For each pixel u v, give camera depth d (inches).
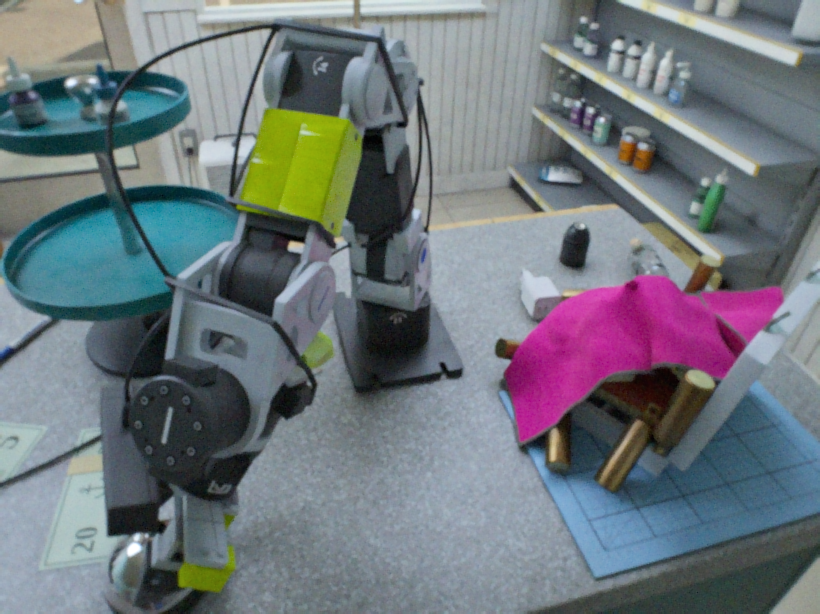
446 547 19.80
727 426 24.04
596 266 33.78
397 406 24.92
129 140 19.89
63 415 24.16
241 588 18.53
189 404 12.91
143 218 28.06
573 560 19.46
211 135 103.75
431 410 24.77
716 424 19.09
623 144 91.42
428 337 27.68
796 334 76.71
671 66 80.80
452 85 109.70
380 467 22.40
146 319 27.71
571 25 108.50
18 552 19.27
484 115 115.01
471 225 37.52
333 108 15.83
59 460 22.34
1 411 24.25
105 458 14.76
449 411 24.74
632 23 96.96
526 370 24.79
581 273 33.18
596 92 110.49
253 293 15.21
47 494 21.11
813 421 24.47
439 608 18.14
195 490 16.18
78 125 21.42
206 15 93.44
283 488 21.57
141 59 93.15
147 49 92.52
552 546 19.87
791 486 21.68
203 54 95.59
